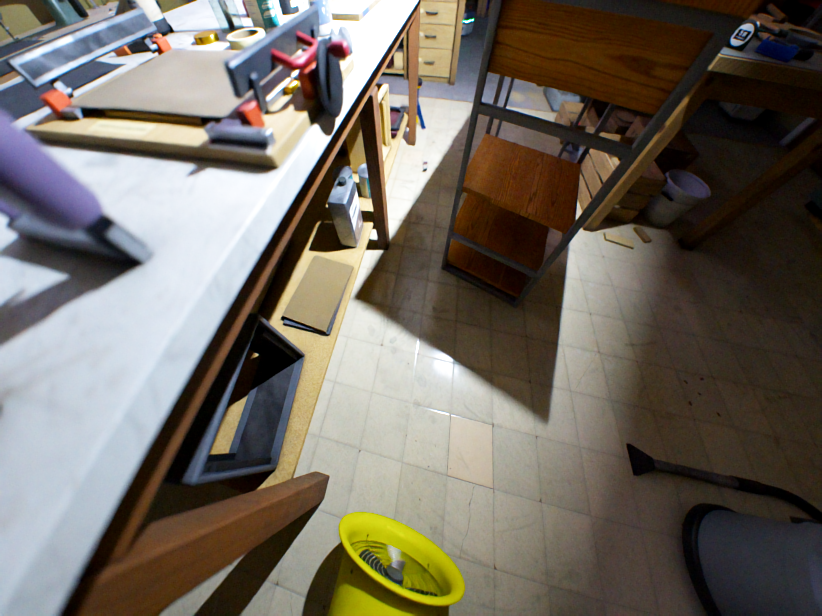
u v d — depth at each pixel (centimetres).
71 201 17.5
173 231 25.5
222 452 68.9
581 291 120.3
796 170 91.7
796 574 46.0
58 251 24.3
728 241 138.1
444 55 234.8
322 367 81.7
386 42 66.6
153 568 23.7
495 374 99.8
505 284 114.9
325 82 34.8
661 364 101.1
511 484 80.9
